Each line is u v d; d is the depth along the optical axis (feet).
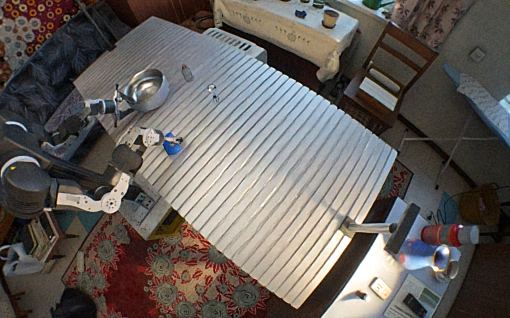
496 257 2.760
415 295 1.808
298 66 4.287
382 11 3.172
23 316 3.121
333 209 2.075
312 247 1.959
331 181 2.176
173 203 2.150
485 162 3.485
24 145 0.932
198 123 2.477
